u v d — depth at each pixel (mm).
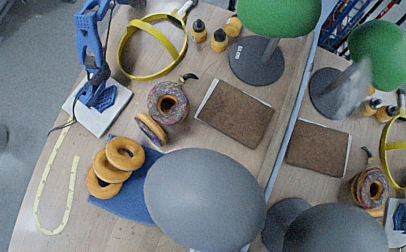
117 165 611
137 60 765
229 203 341
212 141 708
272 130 713
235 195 348
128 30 758
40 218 661
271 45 644
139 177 684
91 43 567
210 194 342
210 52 768
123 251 643
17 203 1530
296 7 436
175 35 783
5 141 1608
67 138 714
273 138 684
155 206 365
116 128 719
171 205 347
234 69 746
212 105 720
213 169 361
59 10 1873
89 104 664
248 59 748
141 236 653
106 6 562
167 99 720
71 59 1763
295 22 461
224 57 764
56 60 1764
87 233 654
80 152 704
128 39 783
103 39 785
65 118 727
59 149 707
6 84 1733
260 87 742
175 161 378
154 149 705
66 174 690
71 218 663
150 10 807
